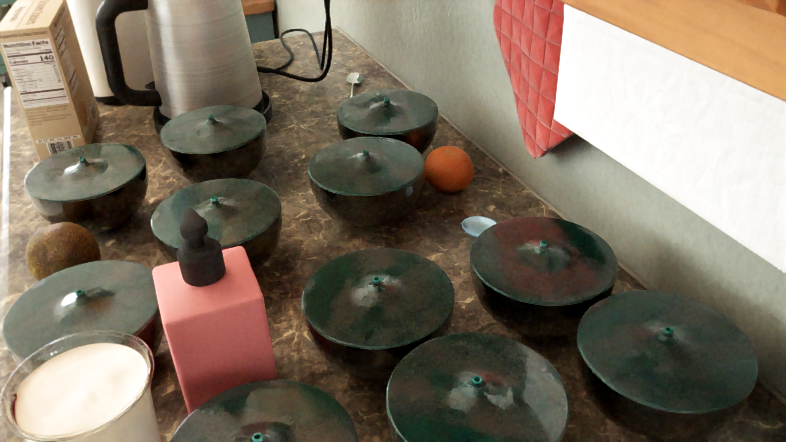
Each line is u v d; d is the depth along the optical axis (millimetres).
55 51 934
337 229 842
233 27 988
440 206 876
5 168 999
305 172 957
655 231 706
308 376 648
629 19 228
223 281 557
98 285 647
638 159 528
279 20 1867
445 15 999
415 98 961
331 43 1151
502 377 536
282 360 666
